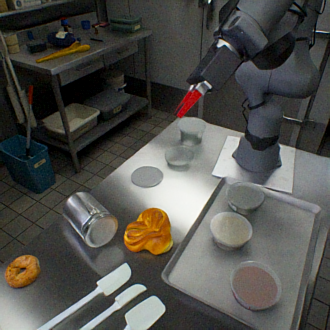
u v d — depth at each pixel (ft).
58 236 2.835
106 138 9.452
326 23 6.584
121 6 9.367
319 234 2.812
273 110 3.099
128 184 3.407
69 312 2.239
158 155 3.842
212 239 2.769
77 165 7.945
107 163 8.425
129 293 2.330
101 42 7.629
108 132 9.735
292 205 3.095
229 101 8.965
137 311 2.214
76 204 2.708
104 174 8.043
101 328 2.170
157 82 10.253
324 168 3.588
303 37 2.772
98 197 3.246
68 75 6.913
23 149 7.854
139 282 2.451
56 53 6.817
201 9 8.057
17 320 2.223
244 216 2.987
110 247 2.728
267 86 2.916
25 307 2.299
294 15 2.155
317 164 3.651
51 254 2.677
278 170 3.521
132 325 2.130
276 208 3.067
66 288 2.418
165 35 9.086
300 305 2.209
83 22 8.732
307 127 8.218
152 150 3.932
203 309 2.269
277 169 3.536
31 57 6.772
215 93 9.075
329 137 9.326
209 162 3.712
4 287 2.432
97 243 2.639
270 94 3.207
